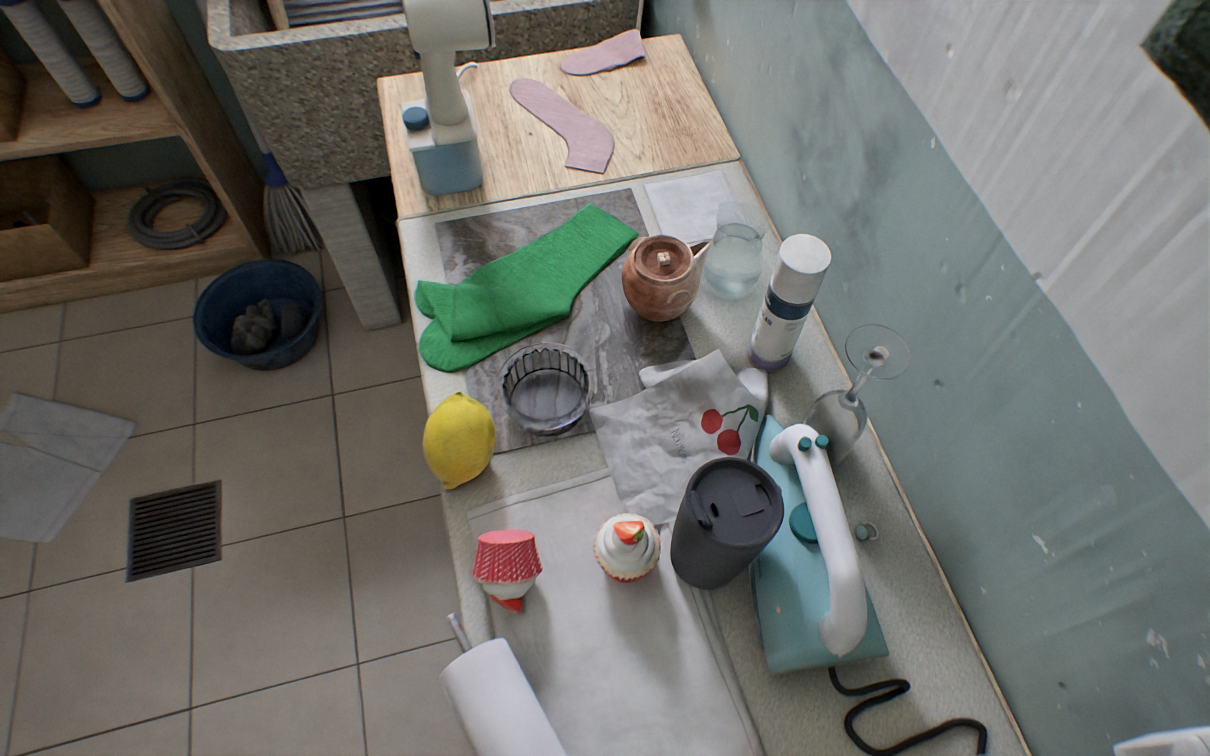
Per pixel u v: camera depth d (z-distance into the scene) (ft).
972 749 2.287
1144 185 1.522
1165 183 1.476
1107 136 1.583
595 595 2.492
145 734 4.854
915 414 2.566
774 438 2.532
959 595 2.536
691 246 2.920
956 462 2.386
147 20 5.046
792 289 2.497
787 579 2.304
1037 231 1.834
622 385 2.900
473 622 2.444
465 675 2.153
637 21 4.079
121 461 5.804
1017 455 2.086
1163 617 1.711
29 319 6.444
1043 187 1.785
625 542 2.339
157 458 5.824
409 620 5.254
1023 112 1.797
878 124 2.412
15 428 5.909
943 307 2.278
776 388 2.918
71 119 5.347
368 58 4.207
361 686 5.031
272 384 6.181
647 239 2.877
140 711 4.921
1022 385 2.004
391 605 5.303
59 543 5.470
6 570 5.364
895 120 2.316
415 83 3.764
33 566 5.387
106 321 6.453
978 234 2.050
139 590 5.313
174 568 5.383
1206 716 1.659
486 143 3.560
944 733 2.308
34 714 4.901
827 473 2.236
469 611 2.461
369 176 4.956
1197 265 1.447
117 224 6.489
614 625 2.444
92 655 5.088
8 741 4.825
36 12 4.857
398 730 4.899
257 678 5.038
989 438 2.193
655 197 3.399
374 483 5.765
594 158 3.505
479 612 2.460
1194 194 1.424
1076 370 1.805
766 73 3.140
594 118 3.666
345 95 4.375
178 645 5.132
